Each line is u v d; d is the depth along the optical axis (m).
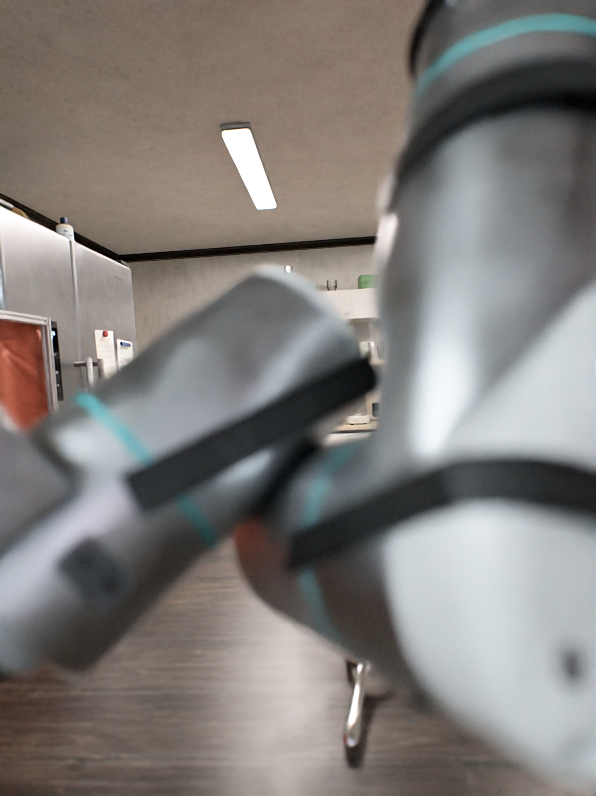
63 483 0.175
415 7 1.348
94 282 1.892
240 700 0.642
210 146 2.101
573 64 0.171
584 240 0.155
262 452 0.208
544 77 0.168
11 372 1.256
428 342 0.155
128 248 3.666
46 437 0.197
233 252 3.826
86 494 0.183
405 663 0.134
